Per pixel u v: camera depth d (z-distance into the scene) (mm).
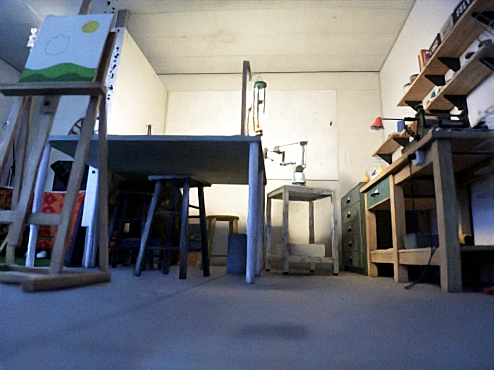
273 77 4541
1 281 1198
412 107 3043
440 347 549
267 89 4508
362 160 4172
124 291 1256
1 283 1207
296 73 4524
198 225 4098
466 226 2161
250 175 1921
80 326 638
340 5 3257
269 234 3219
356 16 3399
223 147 2094
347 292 1493
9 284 1191
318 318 844
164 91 4505
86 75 1603
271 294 1334
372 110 4311
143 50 4145
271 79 4536
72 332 585
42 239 3647
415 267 2918
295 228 4051
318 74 4492
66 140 2062
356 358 500
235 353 521
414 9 3144
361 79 4422
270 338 626
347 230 3498
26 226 3674
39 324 621
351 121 4302
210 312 885
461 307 1000
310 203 3400
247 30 3708
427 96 2934
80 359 441
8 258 1644
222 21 3576
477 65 1892
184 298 1136
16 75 4573
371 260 2816
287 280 2108
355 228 3252
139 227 3099
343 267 3901
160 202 3073
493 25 1852
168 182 2248
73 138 2058
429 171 2231
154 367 436
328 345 581
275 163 4254
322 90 4428
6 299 874
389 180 2340
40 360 428
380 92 4358
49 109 1551
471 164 2025
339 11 3344
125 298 1074
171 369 432
